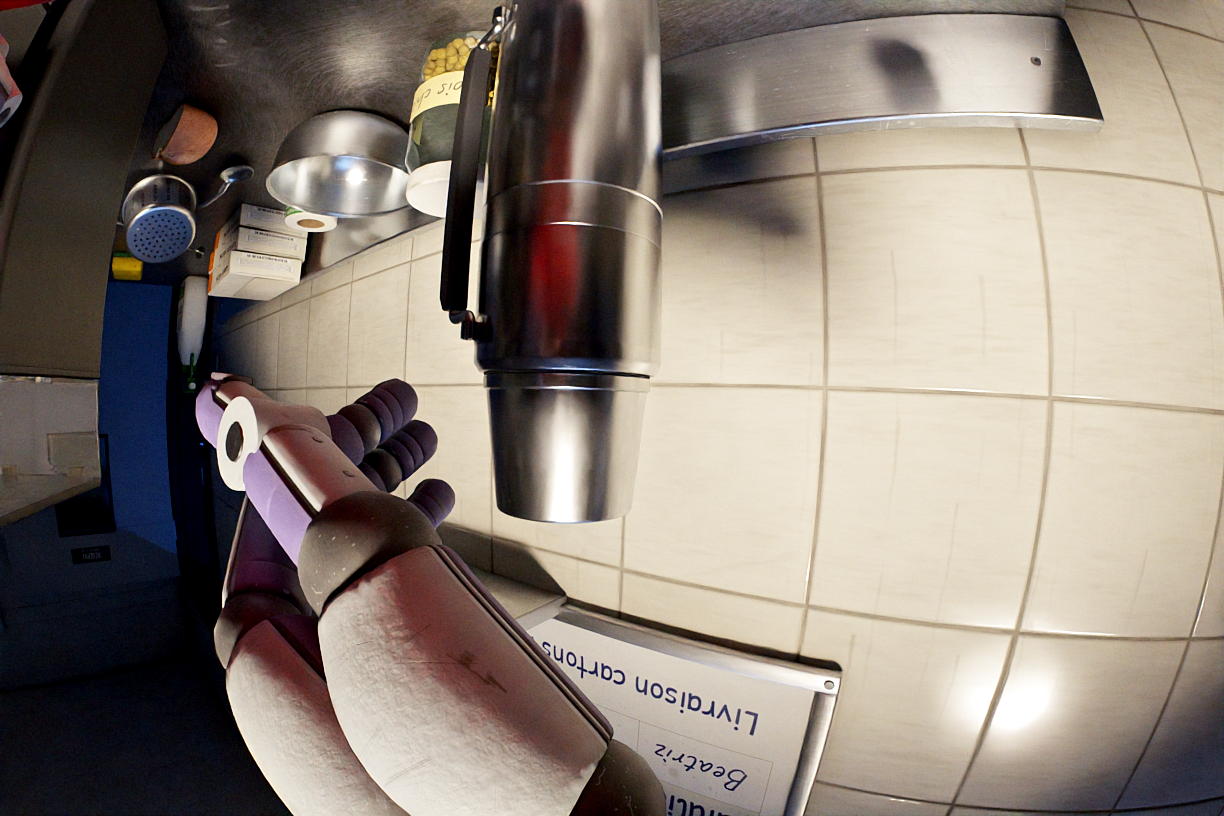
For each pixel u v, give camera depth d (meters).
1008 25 0.174
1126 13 0.122
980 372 0.246
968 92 0.204
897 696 0.274
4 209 0.094
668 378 0.369
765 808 0.320
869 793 0.279
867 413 0.289
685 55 0.310
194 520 1.840
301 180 0.427
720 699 0.345
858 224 0.283
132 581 1.528
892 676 0.277
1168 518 0.167
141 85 0.182
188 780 1.123
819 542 0.309
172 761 1.180
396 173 0.470
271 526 0.073
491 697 0.054
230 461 0.080
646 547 0.385
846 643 0.297
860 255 0.284
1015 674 0.227
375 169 0.469
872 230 0.278
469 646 0.058
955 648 0.254
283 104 0.336
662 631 0.374
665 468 0.373
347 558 0.063
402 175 0.468
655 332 0.241
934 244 0.256
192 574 1.787
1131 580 0.182
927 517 0.268
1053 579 0.217
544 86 0.207
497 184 0.224
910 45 0.218
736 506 0.342
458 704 0.052
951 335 0.255
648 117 0.225
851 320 0.291
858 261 0.285
